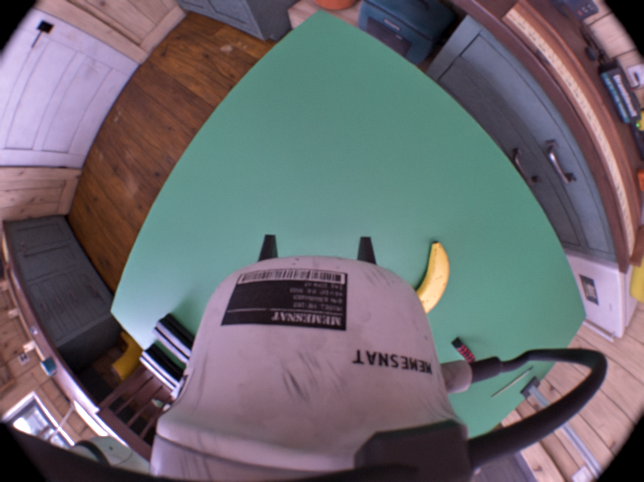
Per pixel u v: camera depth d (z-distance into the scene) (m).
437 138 0.334
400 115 0.332
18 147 0.467
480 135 0.327
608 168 0.199
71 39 0.401
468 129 0.328
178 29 1.024
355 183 0.350
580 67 0.164
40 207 0.891
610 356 0.343
